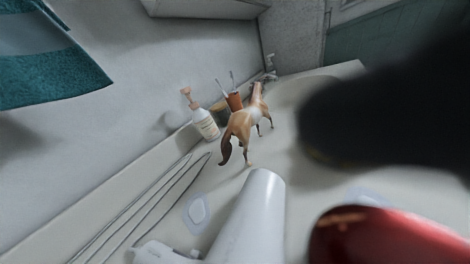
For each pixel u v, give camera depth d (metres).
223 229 0.114
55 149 0.200
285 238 0.136
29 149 0.181
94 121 0.232
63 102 0.202
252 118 0.213
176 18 0.341
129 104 0.272
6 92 0.128
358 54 0.828
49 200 0.199
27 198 0.183
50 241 0.192
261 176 0.150
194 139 0.403
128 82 0.268
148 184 0.301
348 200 0.143
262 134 0.321
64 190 0.210
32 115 0.181
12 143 0.171
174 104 0.357
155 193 0.274
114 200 0.251
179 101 0.369
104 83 0.181
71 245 0.210
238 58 0.603
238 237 0.098
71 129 0.211
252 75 0.738
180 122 0.377
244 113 0.202
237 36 0.580
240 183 0.218
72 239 0.210
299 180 0.184
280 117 0.361
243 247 0.092
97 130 0.236
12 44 0.131
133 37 0.268
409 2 0.607
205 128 0.353
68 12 0.199
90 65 0.169
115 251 0.195
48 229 0.190
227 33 0.520
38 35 0.141
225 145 0.197
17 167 0.175
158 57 0.312
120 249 0.195
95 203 0.229
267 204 0.121
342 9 0.737
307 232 0.133
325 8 0.780
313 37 0.616
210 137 0.375
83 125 0.221
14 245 0.178
